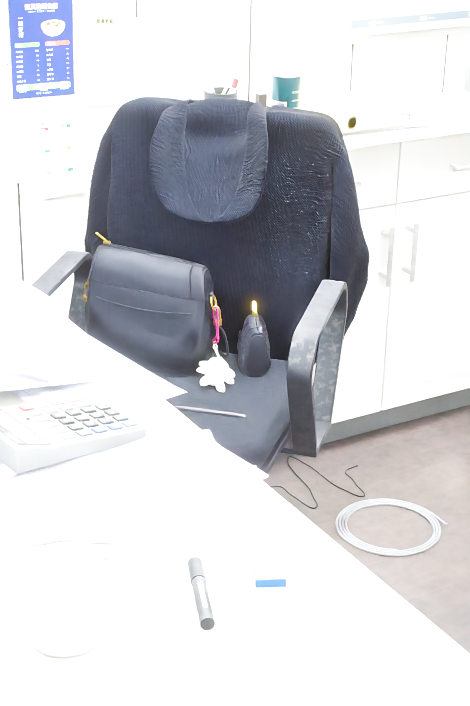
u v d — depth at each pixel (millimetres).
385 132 3069
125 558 1565
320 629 1442
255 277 2757
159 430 1867
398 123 3079
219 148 2674
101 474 1741
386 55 3346
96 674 1363
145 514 1649
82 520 1627
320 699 1333
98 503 1662
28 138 2926
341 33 3246
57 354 2056
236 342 2818
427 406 3571
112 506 1666
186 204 2649
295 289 2739
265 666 1381
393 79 3385
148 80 3025
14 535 1595
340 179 2645
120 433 1801
